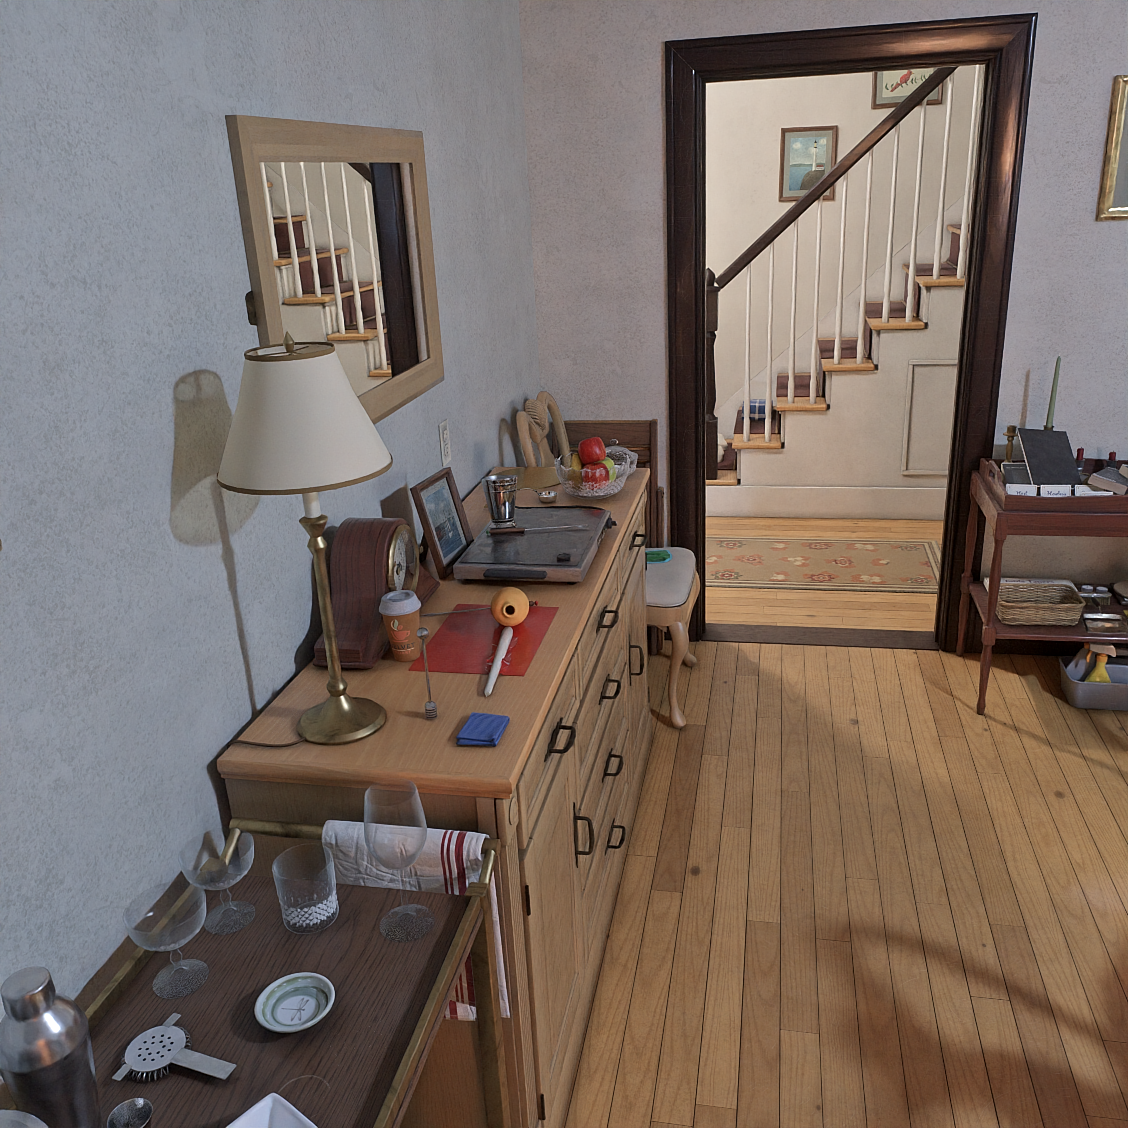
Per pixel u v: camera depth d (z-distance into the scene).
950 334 4.989
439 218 2.678
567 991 2.066
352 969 1.345
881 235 5.737
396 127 2.365
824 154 5.634
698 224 3.528
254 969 1.354
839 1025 2.238
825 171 5.664
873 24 3.228
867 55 3.245
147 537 1.467
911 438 5.201
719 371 6.181
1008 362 3.504
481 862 1.519
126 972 1.332
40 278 1.241
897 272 5.770
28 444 1.229
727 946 2.482
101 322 1.355
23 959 1.243
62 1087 1.055
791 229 5.818
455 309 2.830
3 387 1.187
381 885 1.567
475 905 1.420
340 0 2.052
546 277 3.709
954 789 3.050
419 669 1.889
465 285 2.914
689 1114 2.046
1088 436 3.539
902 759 3.215
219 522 1.656
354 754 1.620
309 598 1.985
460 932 1.369
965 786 3.061
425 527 2.281
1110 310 3.385
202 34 1.571
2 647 1.196
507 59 3.289
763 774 3.174
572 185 3.578
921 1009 2.269
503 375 3.341
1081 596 3.503
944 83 5.415
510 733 1.657
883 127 4.745
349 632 1.921
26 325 1.220
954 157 5.529
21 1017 1.034
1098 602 3.429
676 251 3.569
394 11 2.335
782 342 6.048
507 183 3.328
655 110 3.441
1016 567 3.748
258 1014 1.248
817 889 2.660
